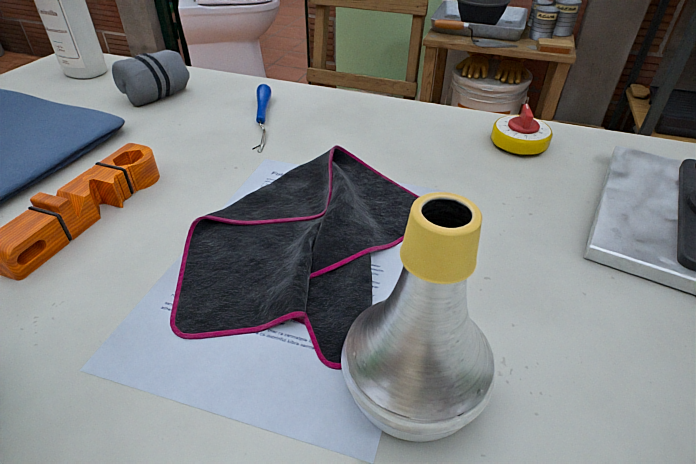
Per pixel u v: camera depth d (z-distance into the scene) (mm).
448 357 240
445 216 226
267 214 443
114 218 442
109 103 640
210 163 522
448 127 600
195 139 565
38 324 343
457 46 1629
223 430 282
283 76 2721
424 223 201
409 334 237
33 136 537
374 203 463
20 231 379
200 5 2233
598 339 340
